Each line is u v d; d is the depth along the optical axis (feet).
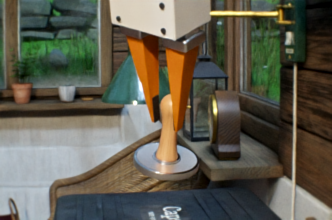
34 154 8.313
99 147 8.434
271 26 13.580
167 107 1.972
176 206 2.764
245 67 5.621
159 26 1.683
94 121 8.373
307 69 3.502
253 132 4.891
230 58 5.748
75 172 8.432
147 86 1.952
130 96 3.297
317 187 3.218
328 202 3.052
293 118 3.474
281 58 3.816
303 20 3.300
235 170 3.800
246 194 2.964
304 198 3.422
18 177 8.323
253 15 3.384
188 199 2.892
